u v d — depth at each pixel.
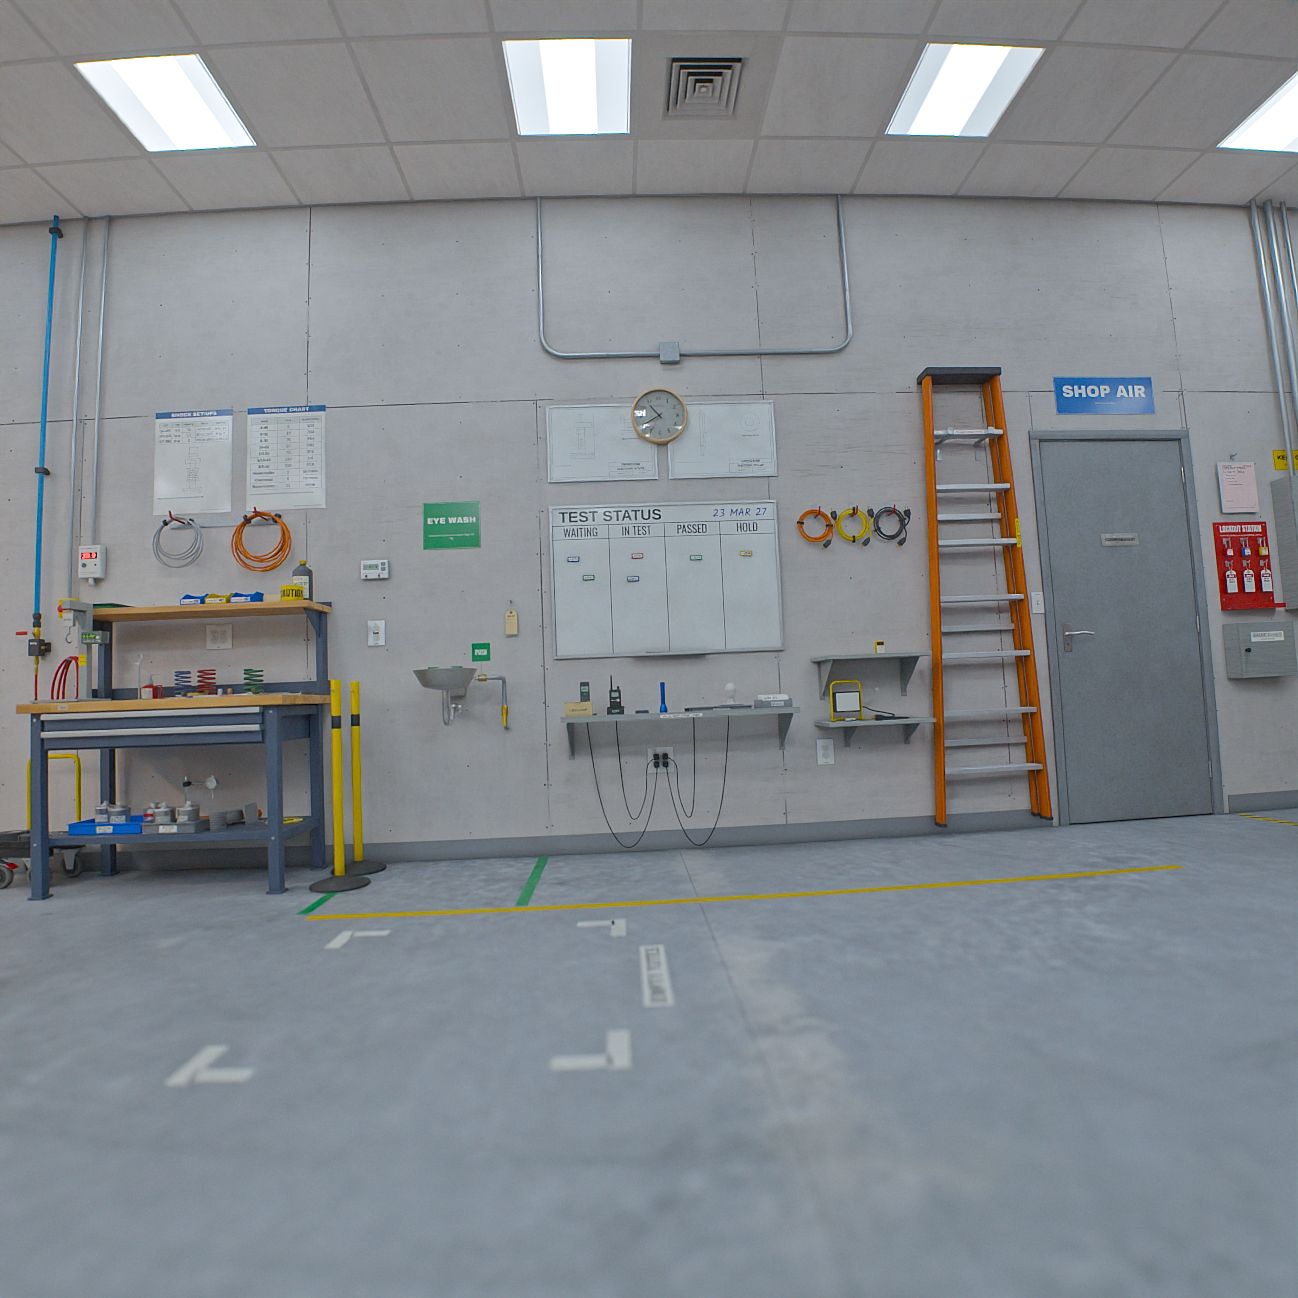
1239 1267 0.895
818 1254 0.990
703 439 3.934
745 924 2.498
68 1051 1.661
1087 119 3.500
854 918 2.503
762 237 4.036
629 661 3.838
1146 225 4.140
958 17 2.925
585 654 3.819
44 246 3.875
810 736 3.847
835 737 3.851
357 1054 1.645
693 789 3.803
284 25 2.828
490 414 3.903
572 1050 1.639
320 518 3.828
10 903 3.032
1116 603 3.967
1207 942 2.061
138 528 3.786
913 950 2.166
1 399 3.805
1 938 2.539
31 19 2.675
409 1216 1.099
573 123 3.469
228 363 3.868
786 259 4.032
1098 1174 1.112
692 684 3.842
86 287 3.868
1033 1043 1.555
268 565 3.753
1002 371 4.035
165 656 3.745
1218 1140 1.166
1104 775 3.895
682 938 2.383
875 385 3.998
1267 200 4.106
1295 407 4.031
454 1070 1.562
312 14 2.790
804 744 3.842
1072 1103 1.316
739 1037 1.669
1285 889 2.495
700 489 3.918
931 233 4.078
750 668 3.860
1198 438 4.055
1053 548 3.974
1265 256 4.160
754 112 3.435
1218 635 3.976
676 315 3.983
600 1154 1.248
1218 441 4.059
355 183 3.793
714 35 2.996
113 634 3.742
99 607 3.457
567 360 3.941
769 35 3.004
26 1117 1.372
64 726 3.149
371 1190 1.163
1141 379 4.064
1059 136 3.620
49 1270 0.970
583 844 3.757
